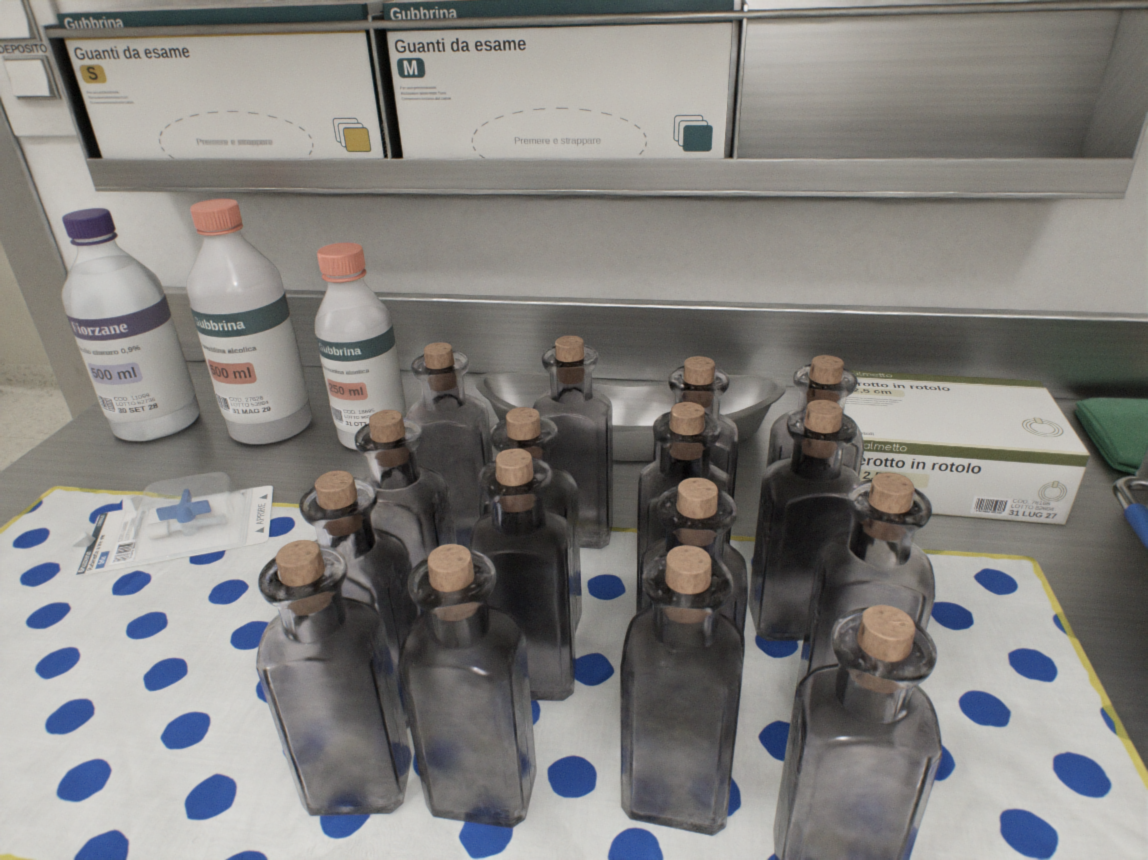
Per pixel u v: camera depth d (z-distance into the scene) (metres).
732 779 0.381
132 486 0.617
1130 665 0.433
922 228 0.645
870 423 0.551
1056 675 0.428
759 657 0.446
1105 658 0.438
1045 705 0.411
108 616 0.493
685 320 0.701
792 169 0.561
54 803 0.383
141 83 0.612
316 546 0.316
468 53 0.563
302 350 0.781
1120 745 0.390
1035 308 0.663
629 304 0.703
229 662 0.456
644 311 0.703
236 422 0.651
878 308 0.674
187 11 0.579
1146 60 0.513
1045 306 0.661
